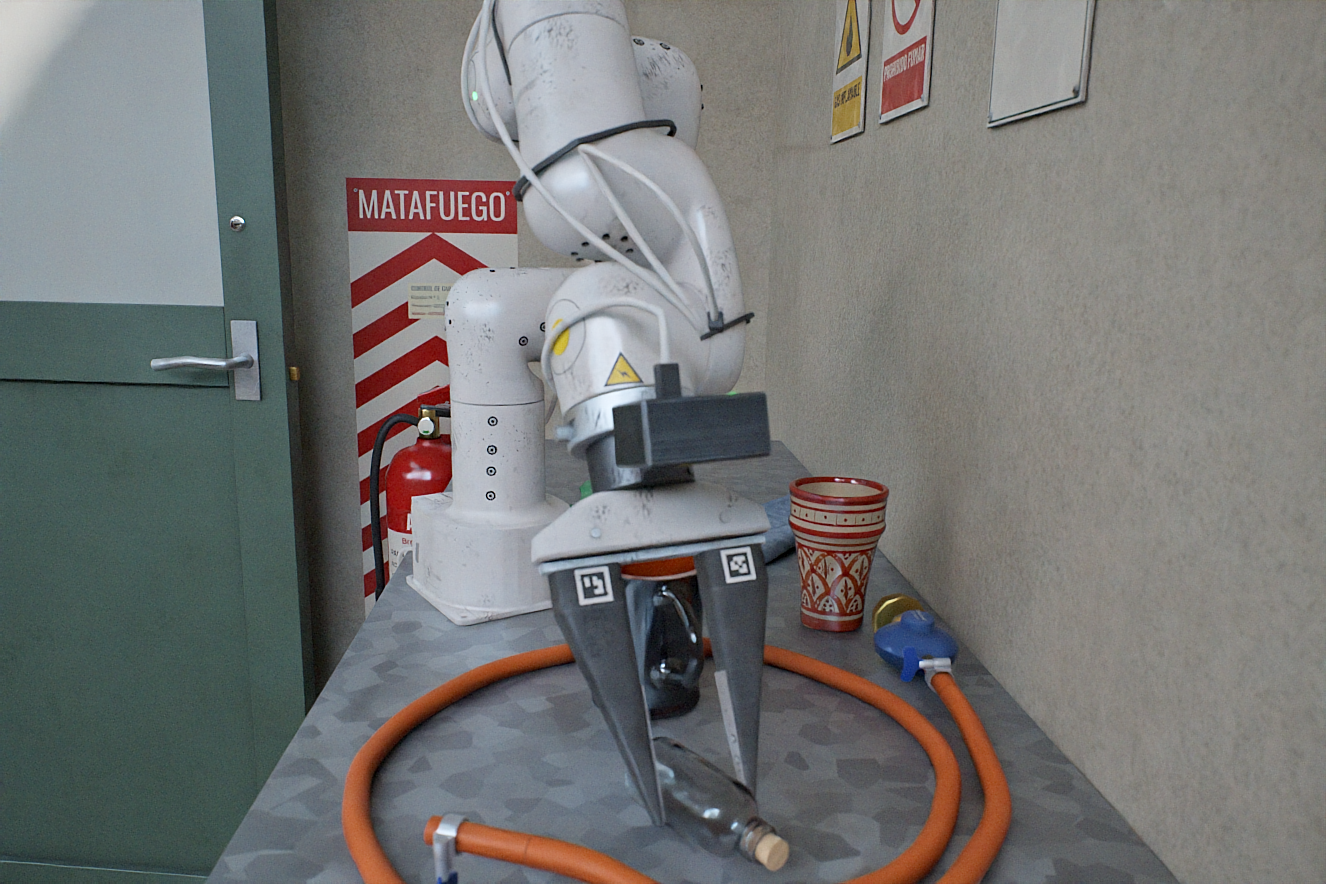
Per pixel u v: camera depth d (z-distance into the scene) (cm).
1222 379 46.8
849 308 116.3
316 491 174.1
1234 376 45.9
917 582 91.2
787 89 155.1
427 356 170.4
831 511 76.8
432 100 162.3
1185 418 49.7
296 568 155.0
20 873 171.3
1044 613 65.3
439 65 161.3
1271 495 43.3
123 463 155.9
